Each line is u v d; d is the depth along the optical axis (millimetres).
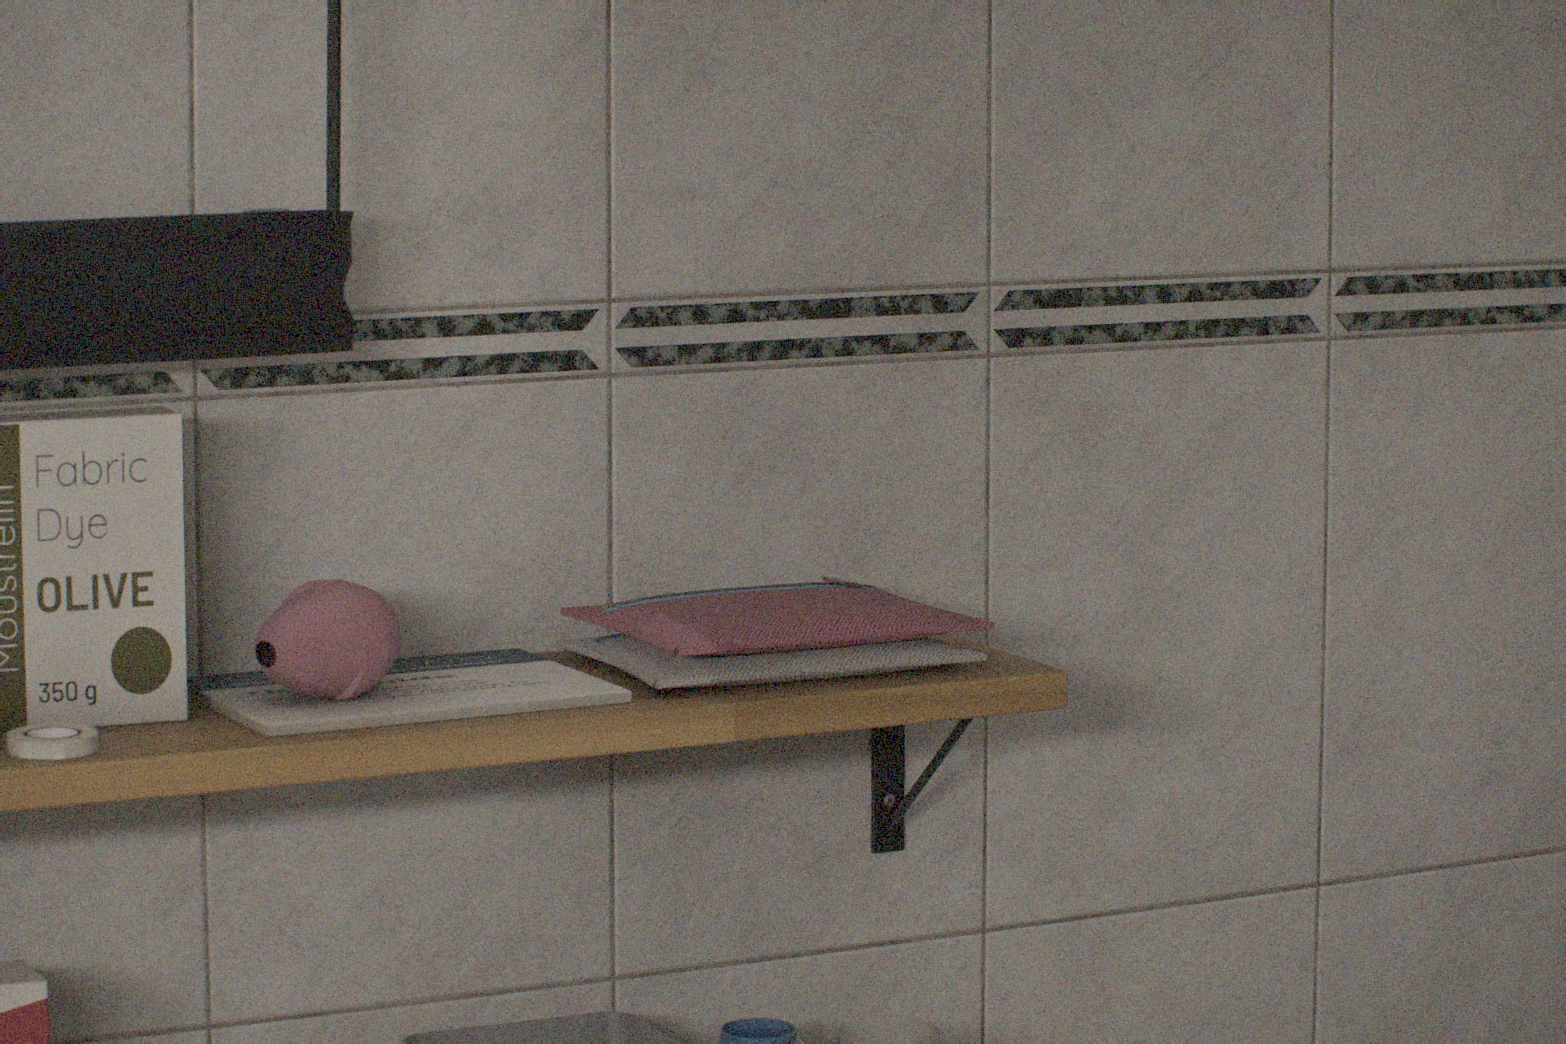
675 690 2145
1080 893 2451
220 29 2135
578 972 2297
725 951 2340
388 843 2233
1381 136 2494
